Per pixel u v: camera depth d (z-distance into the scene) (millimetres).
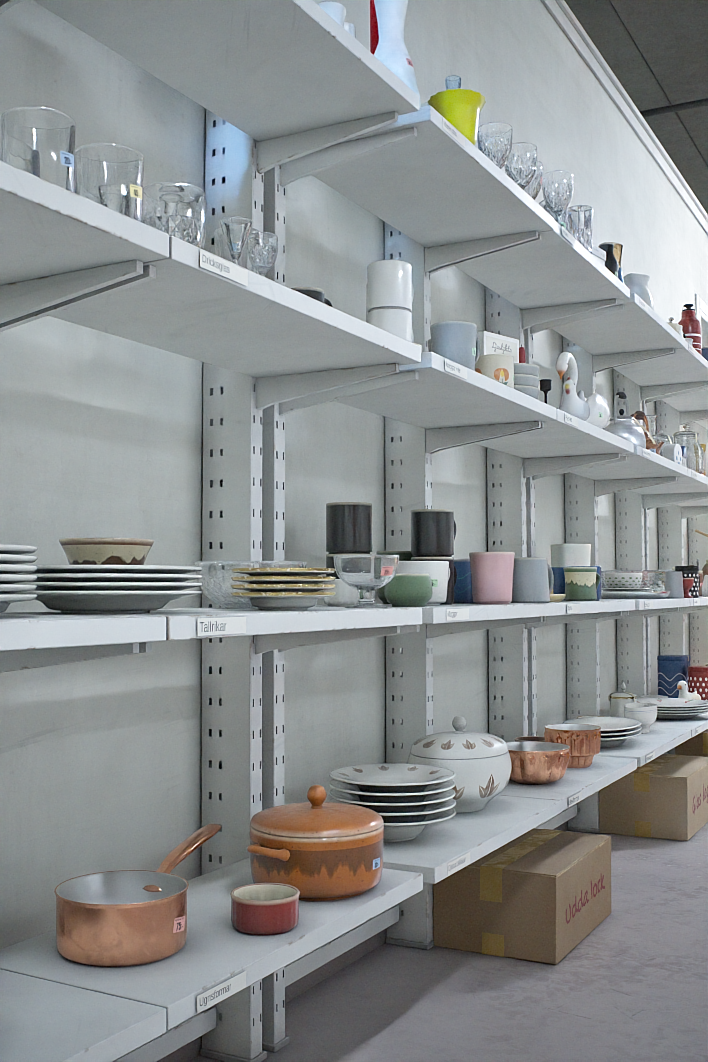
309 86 1599
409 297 1765
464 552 2768
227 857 1753
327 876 1464
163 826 1700
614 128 4165
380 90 1613
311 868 1463
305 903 1468
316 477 2137
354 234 2300
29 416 1475
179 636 1131
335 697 2180
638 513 3958
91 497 1578
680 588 3233
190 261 1163
